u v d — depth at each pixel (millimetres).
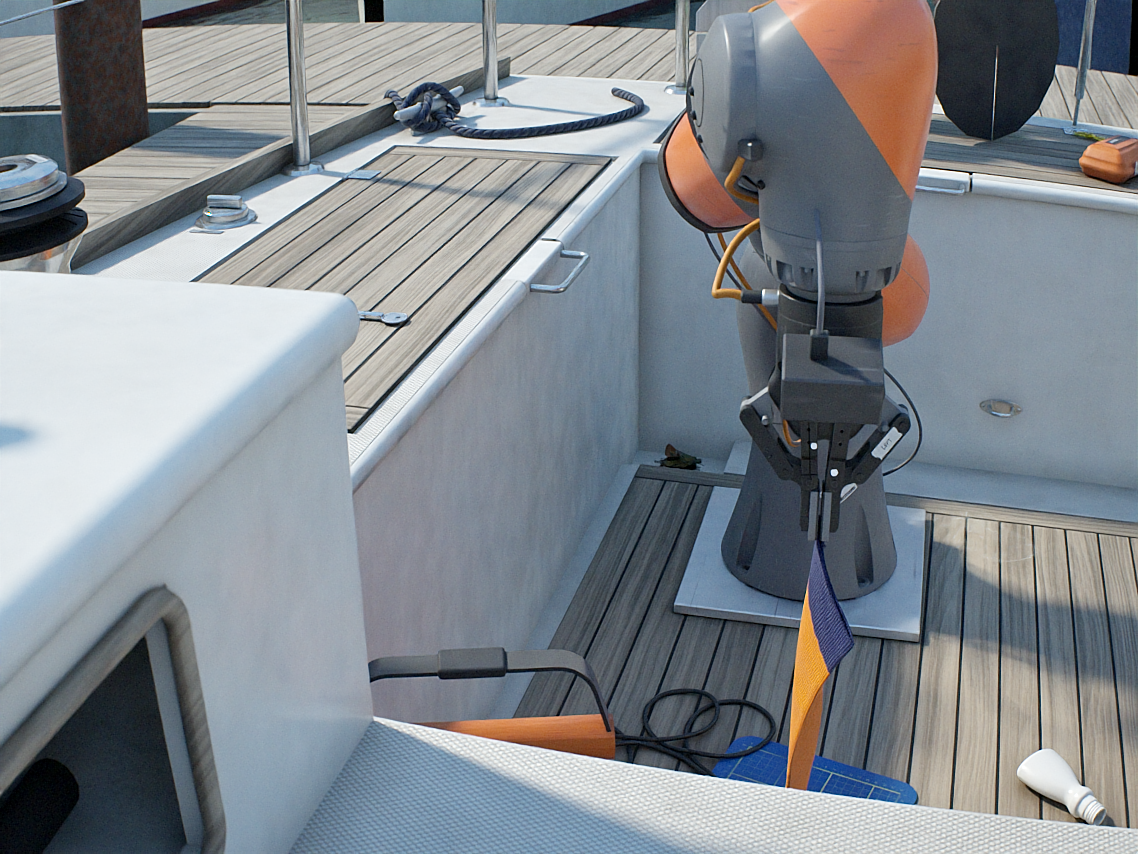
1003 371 1991
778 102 830
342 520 737
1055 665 1595
